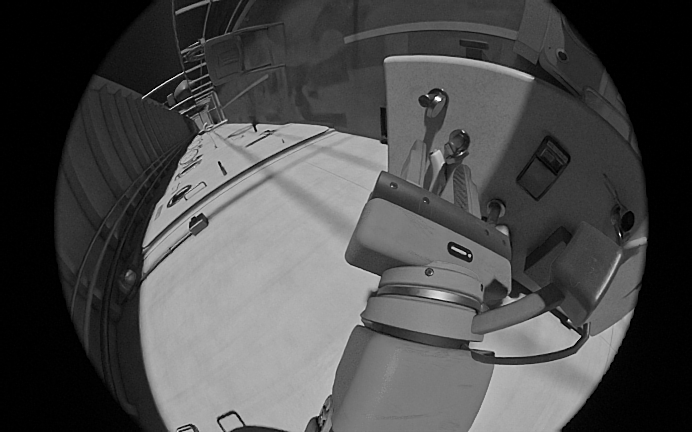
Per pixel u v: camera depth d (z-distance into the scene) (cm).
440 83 25.1
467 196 12.5
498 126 22.1
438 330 5.3
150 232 76.9
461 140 27.9
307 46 97.6
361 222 8.2
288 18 80.7
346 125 133.8
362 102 107.3
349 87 105.2
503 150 23.9
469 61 18.0
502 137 22.7
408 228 8.1
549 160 16.1
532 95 13.2
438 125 31.8
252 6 78.9
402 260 7.8
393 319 6.3
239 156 134.9
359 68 88.6
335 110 130.8
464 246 8.3
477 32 31.5
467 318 5.4
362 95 103.1
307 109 155.8
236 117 401.3
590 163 8.8
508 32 20.8
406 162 13.8
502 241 9.3
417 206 9.0
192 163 196.4
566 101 8.1
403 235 7.9
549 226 21.6
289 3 65.5
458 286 6.3
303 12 70.2
